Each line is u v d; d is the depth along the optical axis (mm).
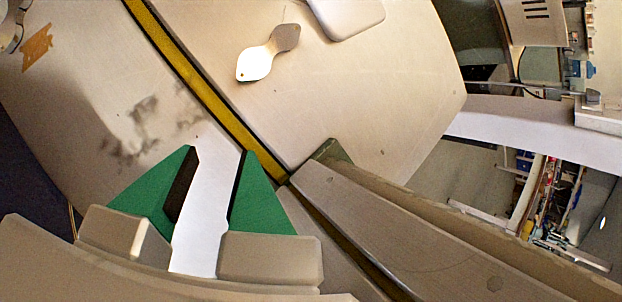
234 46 147
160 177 51
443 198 1704
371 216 96
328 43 180
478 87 591
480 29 440
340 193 123
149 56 119
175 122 140
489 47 457
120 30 100
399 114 235
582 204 2144
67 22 67
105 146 115
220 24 137
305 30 168
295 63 171
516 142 388
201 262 170
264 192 56
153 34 123
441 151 1531
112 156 120
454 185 1754
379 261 76
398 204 106
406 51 221
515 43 374
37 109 69
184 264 163
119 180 125
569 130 232
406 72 227
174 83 133
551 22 236
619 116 113
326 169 152
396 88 225
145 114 128
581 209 2199
